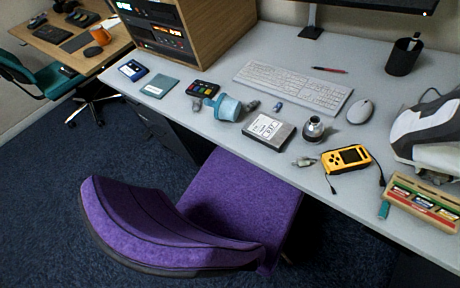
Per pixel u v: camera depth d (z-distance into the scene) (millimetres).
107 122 2083
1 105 2060
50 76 1840
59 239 1474
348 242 1159
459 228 494
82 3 1917
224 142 755
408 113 363
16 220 1626
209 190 964
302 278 1105
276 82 861
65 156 1921
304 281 1097
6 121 2133
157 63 1127
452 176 532
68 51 1398
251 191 928
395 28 864
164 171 1637
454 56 789
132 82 1069
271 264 756
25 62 2070
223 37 1019
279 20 1140
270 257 766
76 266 1349
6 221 1638
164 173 1627
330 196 586
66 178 1773
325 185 605
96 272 1306
